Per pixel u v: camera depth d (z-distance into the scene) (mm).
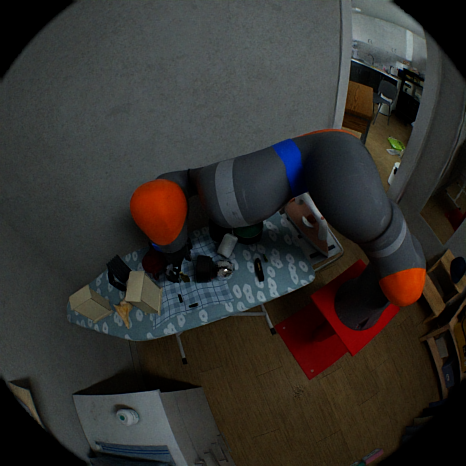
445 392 632
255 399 1163
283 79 606
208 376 1289
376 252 417
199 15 381
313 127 794
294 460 808
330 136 334
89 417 493
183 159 728
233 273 749
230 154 779
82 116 476
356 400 1026
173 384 1257
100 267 977
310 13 420
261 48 506
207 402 1112
